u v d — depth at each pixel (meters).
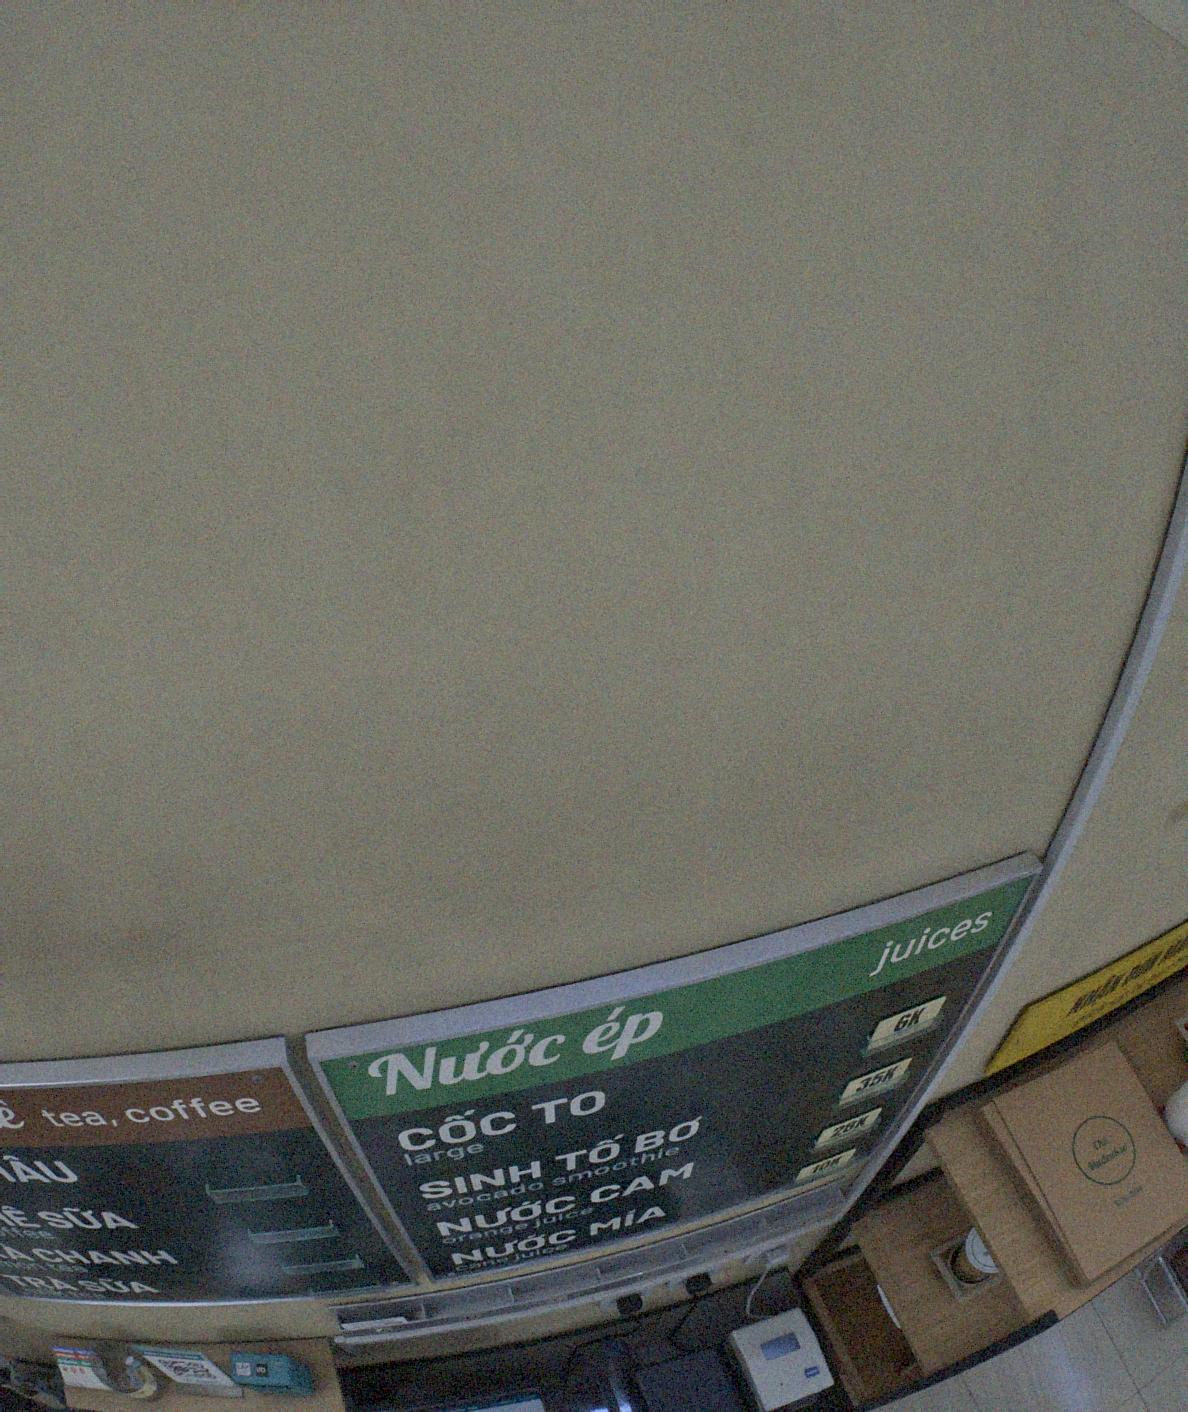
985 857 0.603
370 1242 0.677
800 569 0.392
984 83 0.258
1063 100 0.266
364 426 0.294
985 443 0.379
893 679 0.455
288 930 0.431
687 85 0.243
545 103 0.237
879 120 0.265
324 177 0.232
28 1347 0.856
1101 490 0.420
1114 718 0.539
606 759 0.426
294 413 0.282
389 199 0.245
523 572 0.352
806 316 0.316
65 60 0.163
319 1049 0.473
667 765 0.441
